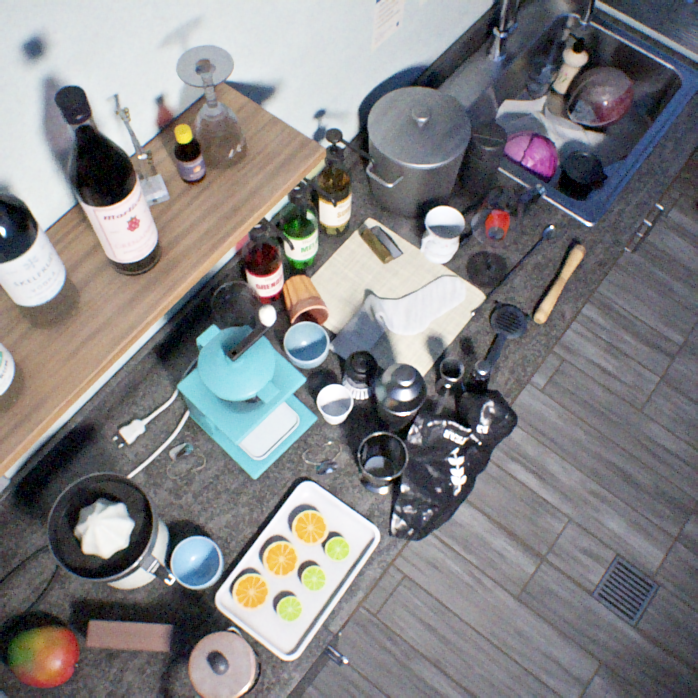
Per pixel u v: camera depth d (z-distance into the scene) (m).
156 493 1.396
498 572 2.216
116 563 1.172
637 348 2.547
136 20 0.936
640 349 2.545
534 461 2.367
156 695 1.244
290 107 1.387
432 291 1.583
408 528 1.374
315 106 1.463
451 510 1.450
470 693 2.070
